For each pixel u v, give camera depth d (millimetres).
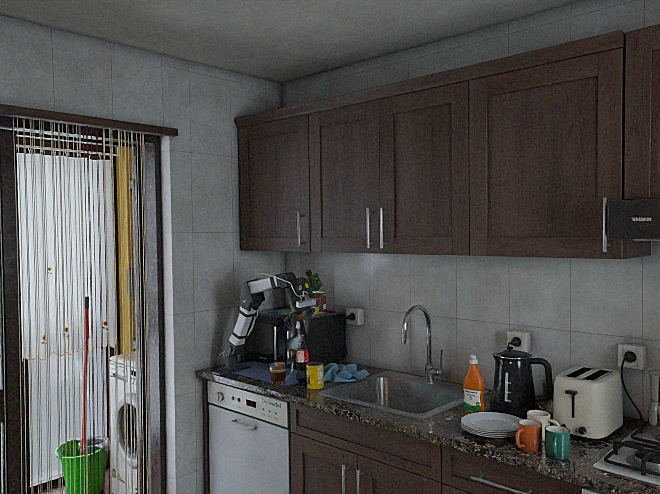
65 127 2542
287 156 2859
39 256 3528
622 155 1825
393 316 2848
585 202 1902
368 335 2960
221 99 3038
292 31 2480
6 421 2433
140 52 2704
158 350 2880
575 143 1919
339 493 2343
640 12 2076
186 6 2197
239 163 3104
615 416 1957
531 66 2006
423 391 2593
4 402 2422
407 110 2357
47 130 2487
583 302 2232
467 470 1943
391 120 2413
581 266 2233
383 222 2456
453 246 2230
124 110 2648
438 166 2274
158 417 2896
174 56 2815
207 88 2975
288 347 2846
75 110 2488
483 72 2120
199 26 2409
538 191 2007
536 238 2008
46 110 2355
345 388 2557
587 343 2227
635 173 1793
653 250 2066
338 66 3015
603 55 1847
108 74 2593
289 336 2801
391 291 2852
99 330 3875
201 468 2968
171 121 2824
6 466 2435
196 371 2939
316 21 2365
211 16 2299
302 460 2474
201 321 2958
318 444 2405
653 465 1666
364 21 2373
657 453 1716
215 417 2902
